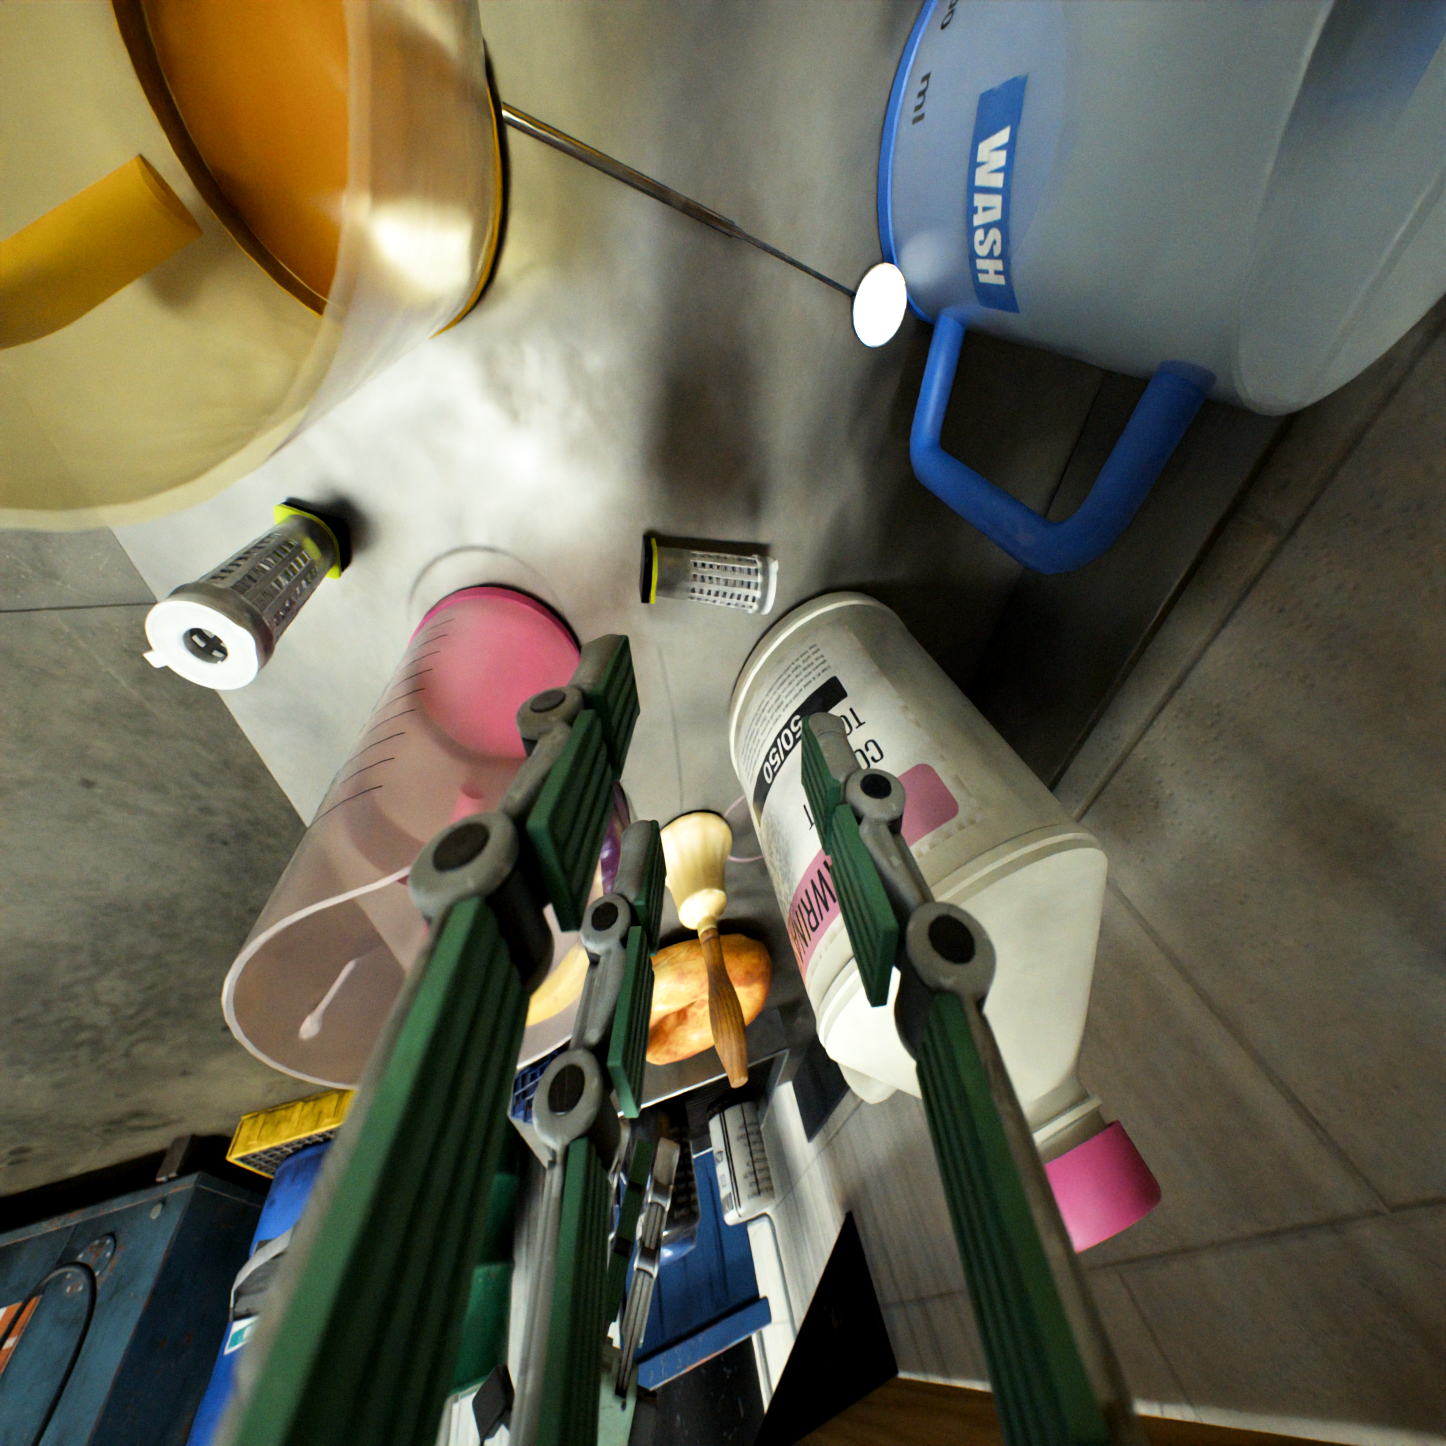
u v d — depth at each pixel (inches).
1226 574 9.43
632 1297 13.48
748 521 9.85
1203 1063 10.47
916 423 8.05
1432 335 6.72
